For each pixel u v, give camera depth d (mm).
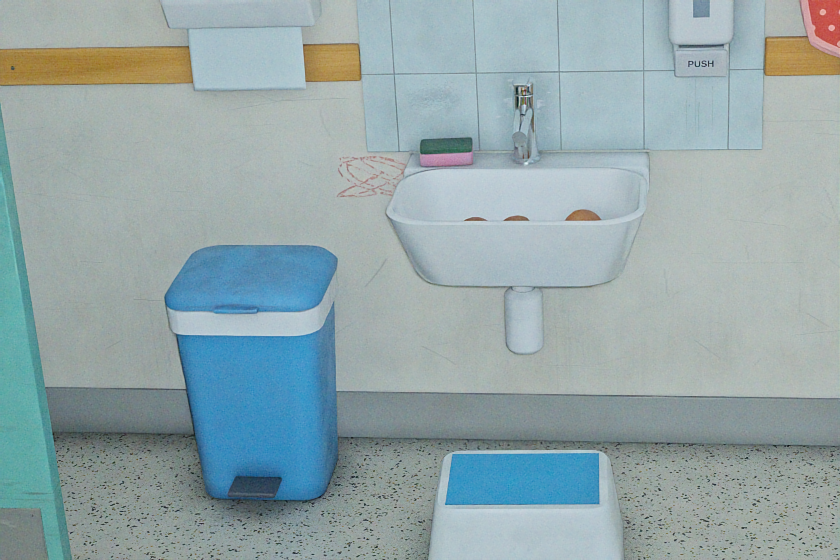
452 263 2964
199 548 3149
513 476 3041
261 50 3158
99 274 3444
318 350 3168
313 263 3202
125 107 3295
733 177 3184
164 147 3316
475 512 2949
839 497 3188
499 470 3063
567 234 2894
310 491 3272
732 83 3106
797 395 3339
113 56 3240
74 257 3437
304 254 3233
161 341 3485
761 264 3243
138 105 3290
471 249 2939
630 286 3297
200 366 3179
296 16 3085
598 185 3111
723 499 3204
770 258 3236
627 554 3053
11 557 2878
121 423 3564
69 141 3339
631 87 3135
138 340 3491
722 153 3168
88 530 3228
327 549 3122
